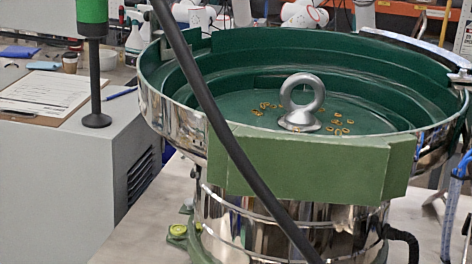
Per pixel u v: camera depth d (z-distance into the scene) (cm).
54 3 174.3
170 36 70.6
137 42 291.9
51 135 139.8
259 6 659.6
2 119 141.6
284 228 77.4
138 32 291.8
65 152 140.7
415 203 153.6
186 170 161.2
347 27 645.8
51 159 142.5
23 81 162.9
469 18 273.7
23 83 161.6
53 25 177.2
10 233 154.8
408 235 111.8
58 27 177.0
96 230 147.6
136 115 148.8
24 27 179.7
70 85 162.5
